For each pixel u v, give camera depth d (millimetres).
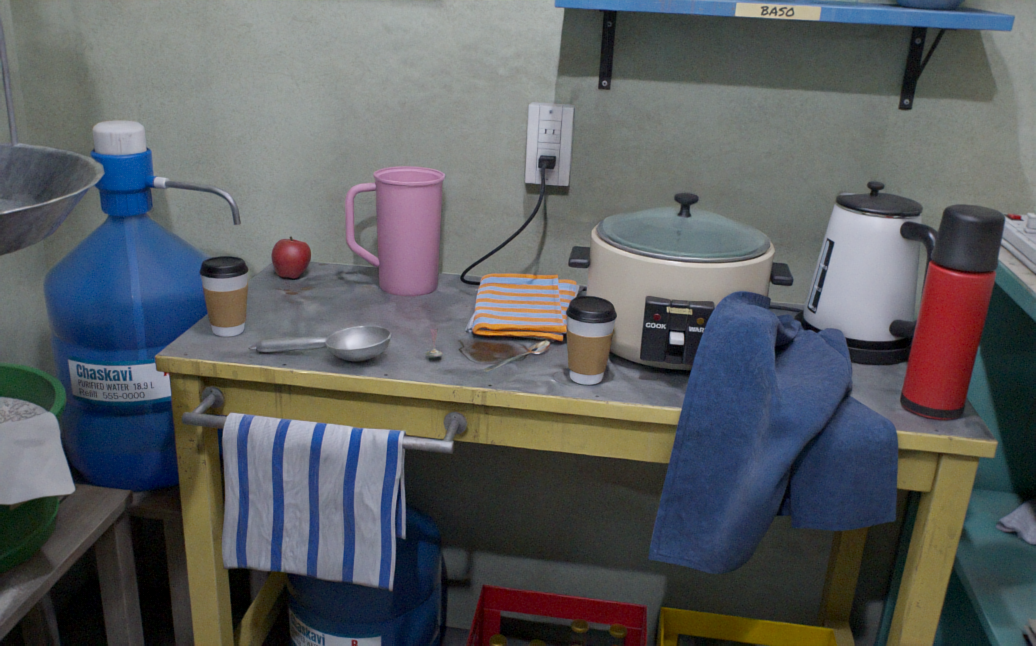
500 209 1628
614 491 1790
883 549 1751
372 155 1627
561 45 1518
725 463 1227
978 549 1483
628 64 1513
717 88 1506
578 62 1523
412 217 1507
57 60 1648
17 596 1223
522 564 1877
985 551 1479
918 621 1294
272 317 1449
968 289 1153
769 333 1192
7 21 1624
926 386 1210
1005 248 1388
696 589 1840
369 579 1299
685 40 1488
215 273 1324
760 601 1828
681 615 1670
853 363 1378
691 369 1312
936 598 1278
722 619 1661
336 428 1232
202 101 1637
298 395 1321
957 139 1482
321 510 1267
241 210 1698
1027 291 1222
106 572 1473
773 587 1813
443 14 1527
